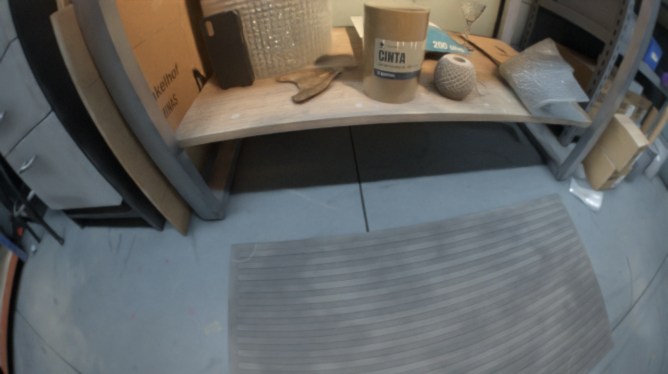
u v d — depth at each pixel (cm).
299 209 49.2
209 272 40.1
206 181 54.6
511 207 46.9
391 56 28.4
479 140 61.5
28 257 30.8
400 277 39.2
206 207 42.8
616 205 43.4
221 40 32.2
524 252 39.5
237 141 59.3
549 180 51.6
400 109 33.6
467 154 58.0
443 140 61.4
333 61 45.0
